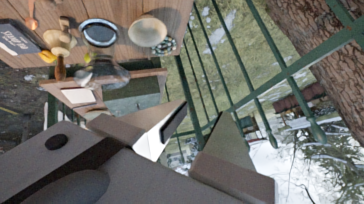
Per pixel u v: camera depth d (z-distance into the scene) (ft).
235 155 0.212
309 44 4.370
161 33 1.698
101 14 1.487
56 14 1.393
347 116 3.839
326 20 3.938
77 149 0.165
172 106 0.326
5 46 1.501
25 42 1.506
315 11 4.121
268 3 5.239
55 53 1.552
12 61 1.765
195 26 5.680
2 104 7.485
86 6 1.386
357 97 3.573
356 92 3.576
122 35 1.780
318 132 1.510
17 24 1.401
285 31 5.143
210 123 3.902
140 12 1.563
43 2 1.087
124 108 2.534
